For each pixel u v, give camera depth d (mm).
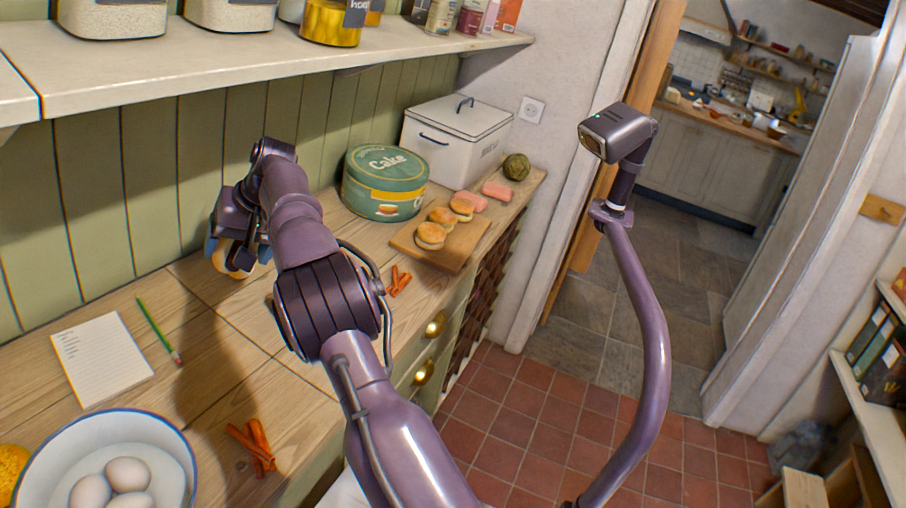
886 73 1279
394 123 1313
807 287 1392
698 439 1513
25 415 296
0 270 344
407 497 192
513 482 1197
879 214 1281
